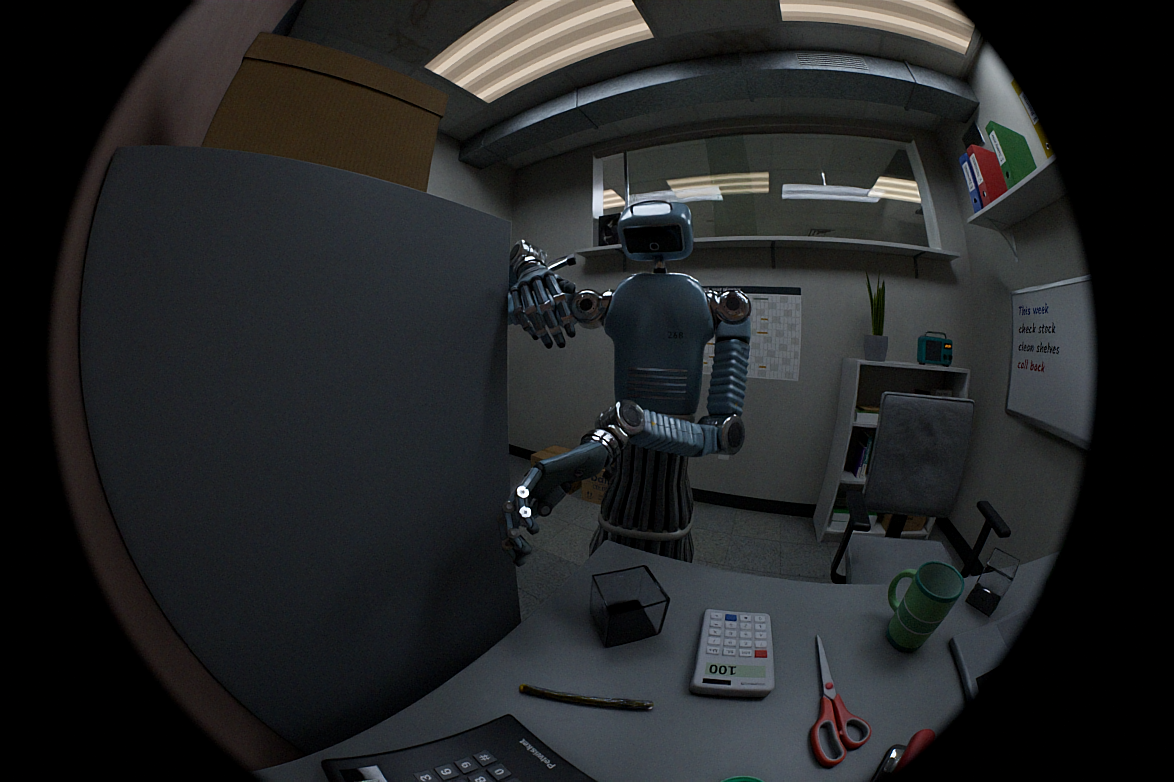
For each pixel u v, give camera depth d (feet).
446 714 0.565
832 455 4.619
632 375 2.616
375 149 1.151
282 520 0.741
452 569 1.443
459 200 7.064
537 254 2.187
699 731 0.493
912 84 1.537
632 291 2.525
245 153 0.515
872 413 3.748
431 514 1.353
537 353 8.531
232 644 0.356
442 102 1.377
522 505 1.172
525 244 2.135
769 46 2.808
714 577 1.362
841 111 3.653
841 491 4.598
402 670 1.038
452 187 6.813
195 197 0.404
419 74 3.979
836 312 4.692
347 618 0.876
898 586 0.789
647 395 2.608
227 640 0.346
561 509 6.272
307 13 1.464
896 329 3.971
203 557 0.415
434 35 3.044
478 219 1.506
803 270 4.986
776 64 2.861
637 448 2.648
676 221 2.204
